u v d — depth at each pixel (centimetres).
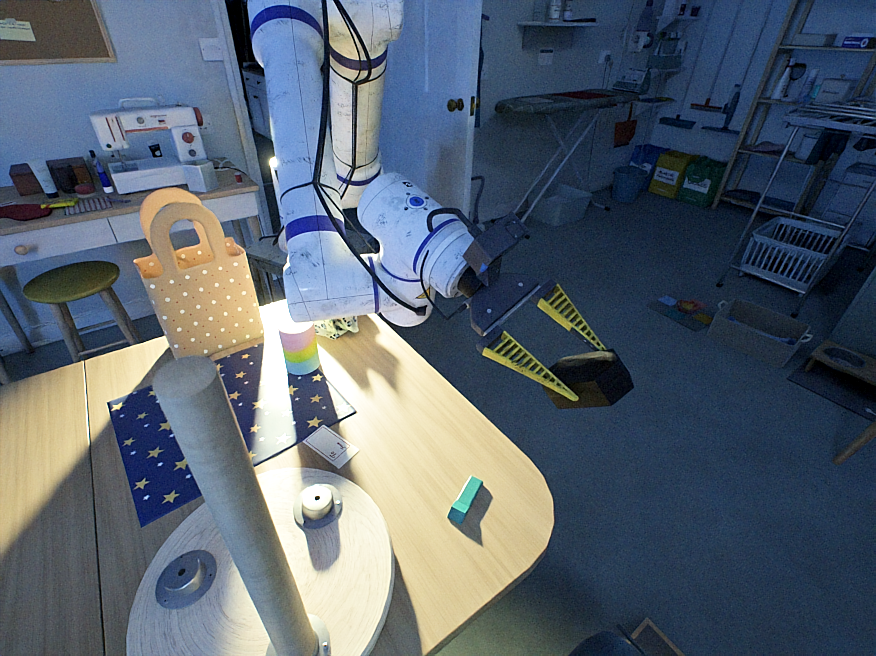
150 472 65.8
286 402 78.2
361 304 68.8
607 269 279.9
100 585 53.1
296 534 55.7
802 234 330.2
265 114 517.5
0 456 68.0
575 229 333.8
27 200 163.1
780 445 163.7
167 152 204.2
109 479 64.8
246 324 90.7
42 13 161.1
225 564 52.6
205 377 18.3
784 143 344.9
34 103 171.4
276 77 73.2
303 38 75.4
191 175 170.0
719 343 215.9
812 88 321.5
